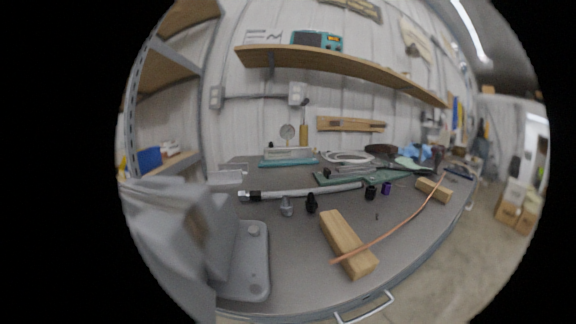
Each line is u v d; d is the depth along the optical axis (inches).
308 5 18.31
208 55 13.06
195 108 15.88
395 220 7.68
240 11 12.50
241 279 2.52
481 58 48.14
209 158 19.55
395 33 29.06
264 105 22.29
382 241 5.98
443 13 31.02
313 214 8.48
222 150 20.08
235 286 2.07
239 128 21.35
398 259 4.55
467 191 9.67
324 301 2.70
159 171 5.62
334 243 5.23
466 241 26.10
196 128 16.36
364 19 24.36
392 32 27.85
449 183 12.45
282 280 3.44
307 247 5.61
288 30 19.40
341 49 19.09
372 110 31.43
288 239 5.98
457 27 35.39
